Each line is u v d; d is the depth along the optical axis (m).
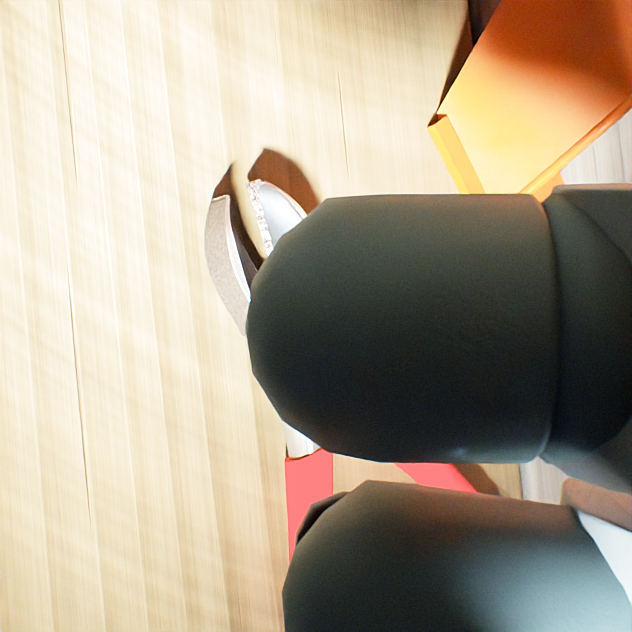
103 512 0.219
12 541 0.206
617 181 0.349
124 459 0.224
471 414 0.082
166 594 0.226
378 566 0.095
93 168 0.227
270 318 0.085
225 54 0.253
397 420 0.083
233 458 0.241
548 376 0.081
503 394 0.081
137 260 0.231
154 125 0.238
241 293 0.237
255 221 0.253
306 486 0.242
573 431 0.083
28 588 0.207
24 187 0.217
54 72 0.224
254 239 0.252
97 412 0.221
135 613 0.221
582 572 0.095
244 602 0.238
